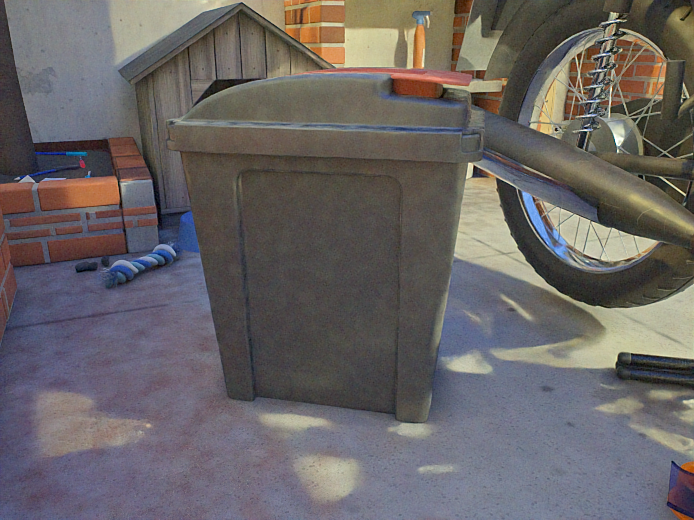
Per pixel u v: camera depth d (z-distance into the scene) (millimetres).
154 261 1490
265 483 780
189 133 783
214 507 740
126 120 2267
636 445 855
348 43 2497
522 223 1377
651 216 835
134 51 2202
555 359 1086
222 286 881
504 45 1372
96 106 2213
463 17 2567
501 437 872
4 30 1691
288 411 932
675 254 1001
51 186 1501
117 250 1608
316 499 753
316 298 873
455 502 749
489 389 992
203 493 763
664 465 815
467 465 814
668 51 974
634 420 912
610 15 964
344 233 823
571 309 1290
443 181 749
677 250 997
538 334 1179
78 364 1067
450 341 1151
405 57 2614
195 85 1717
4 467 809
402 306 830
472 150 724
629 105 1166
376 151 738
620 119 1093
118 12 2143
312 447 849
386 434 878
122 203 1578
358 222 812
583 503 748
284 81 756
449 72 895
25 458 826
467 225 1880
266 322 908
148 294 1362
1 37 1685
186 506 741
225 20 1691
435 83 760
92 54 2154
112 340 1152
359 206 803
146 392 982
